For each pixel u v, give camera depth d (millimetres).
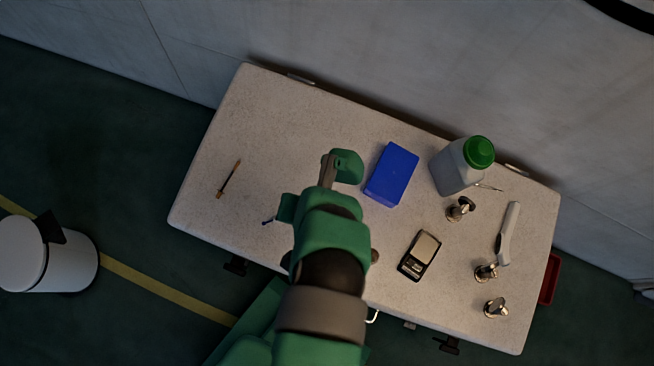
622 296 1573
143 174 1598
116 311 1470
